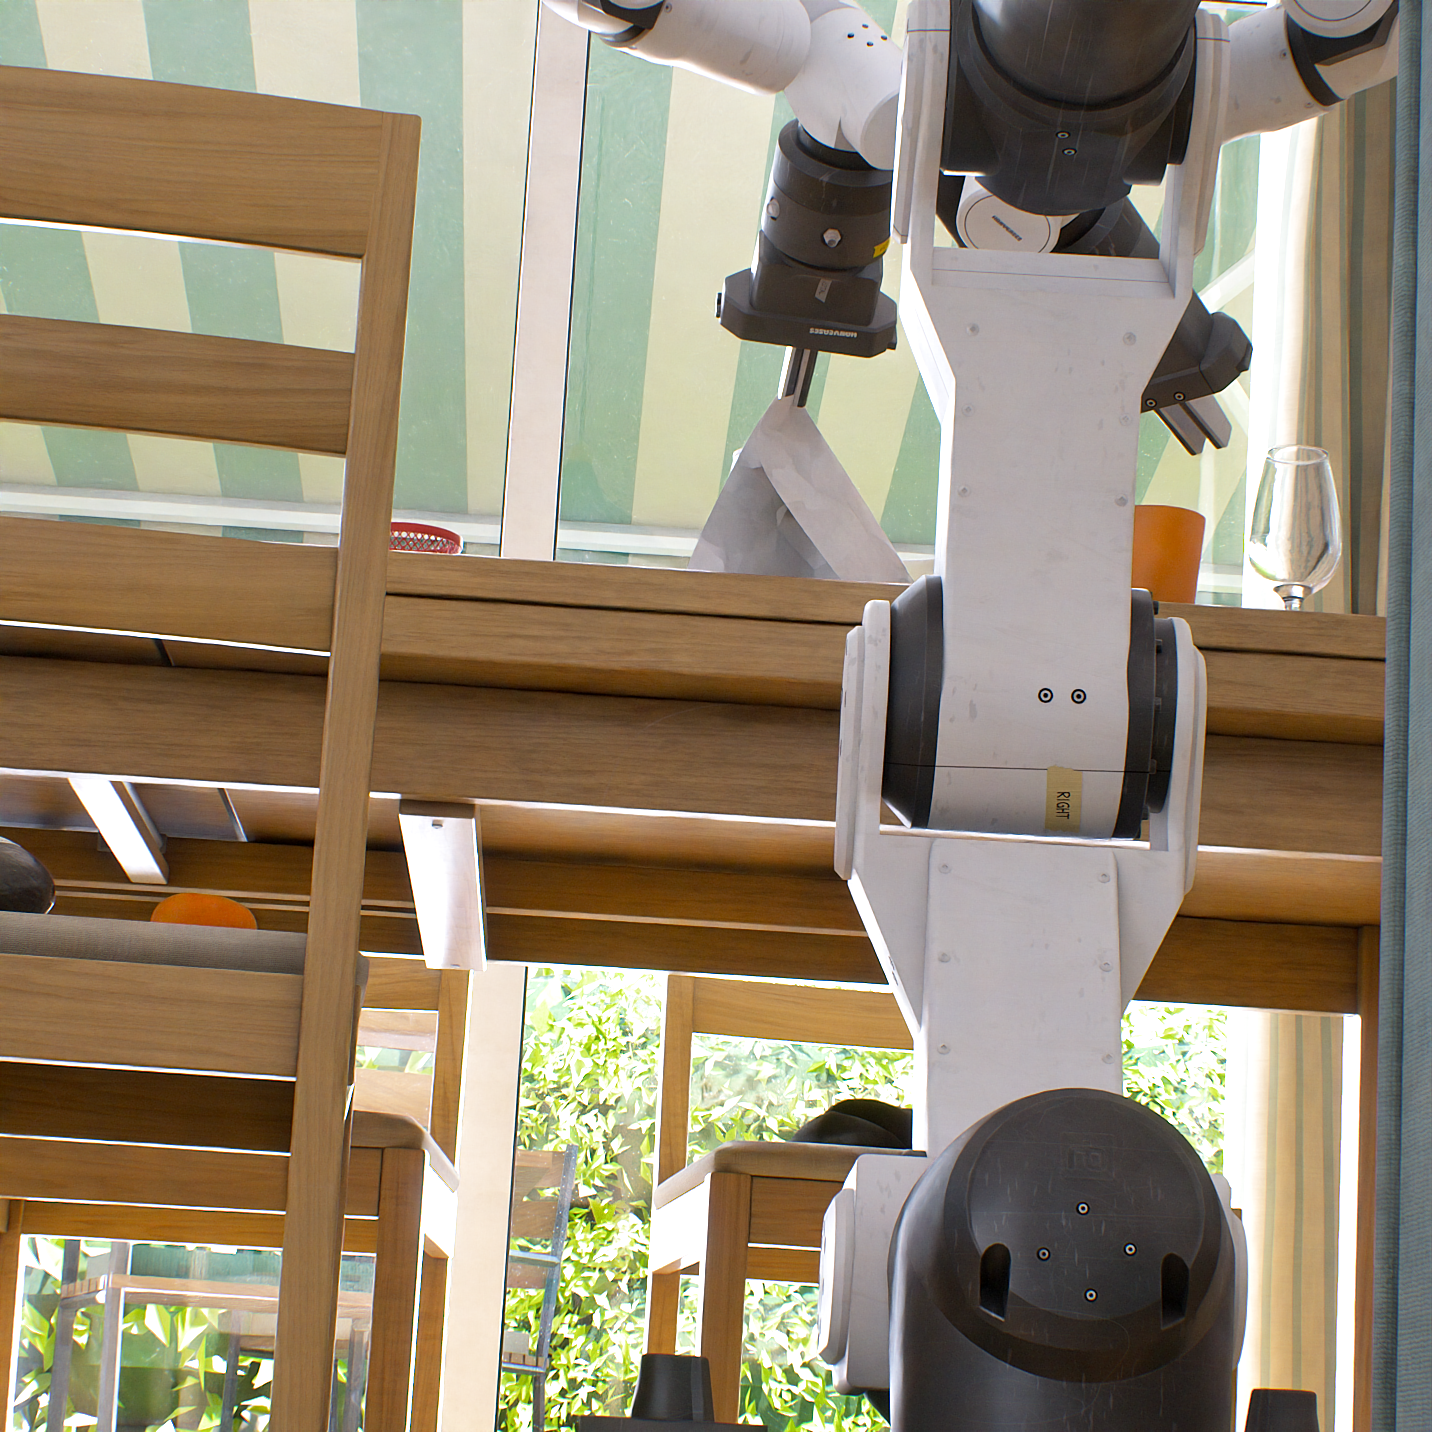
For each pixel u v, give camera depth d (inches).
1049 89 78.10
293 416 79.87
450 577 94.27
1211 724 96.55
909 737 81.06
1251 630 95.05
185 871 120.49
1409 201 34.95
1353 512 180.70
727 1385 117.54
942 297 82.01
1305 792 97.45
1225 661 95.01
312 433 79.93
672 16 90.76
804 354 101.95
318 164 80.52
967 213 92.31
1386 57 87.92
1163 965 125.92
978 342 81.94
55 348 79.08
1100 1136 65.10
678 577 94.57
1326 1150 169.17
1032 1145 65.03
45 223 79.70
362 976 80.93
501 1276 171.94
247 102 80.30
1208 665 94.97
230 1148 96.03
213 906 89.44
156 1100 96.02
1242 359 96.59
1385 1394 32.68
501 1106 173.52
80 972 78.44
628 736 96.85
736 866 121.63
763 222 99.52
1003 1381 64.16
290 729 96.44
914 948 80.98
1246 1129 168.04
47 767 95.92
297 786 96.18
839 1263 71.18
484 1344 171.28
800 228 98.18
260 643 79.35
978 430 81.79
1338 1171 169.63
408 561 94.30
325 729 79.21
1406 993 32.90
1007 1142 65.15
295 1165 77.63
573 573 94.45
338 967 78.58
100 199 79.54
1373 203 183.59
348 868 78.87
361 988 81.34
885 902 81.13
